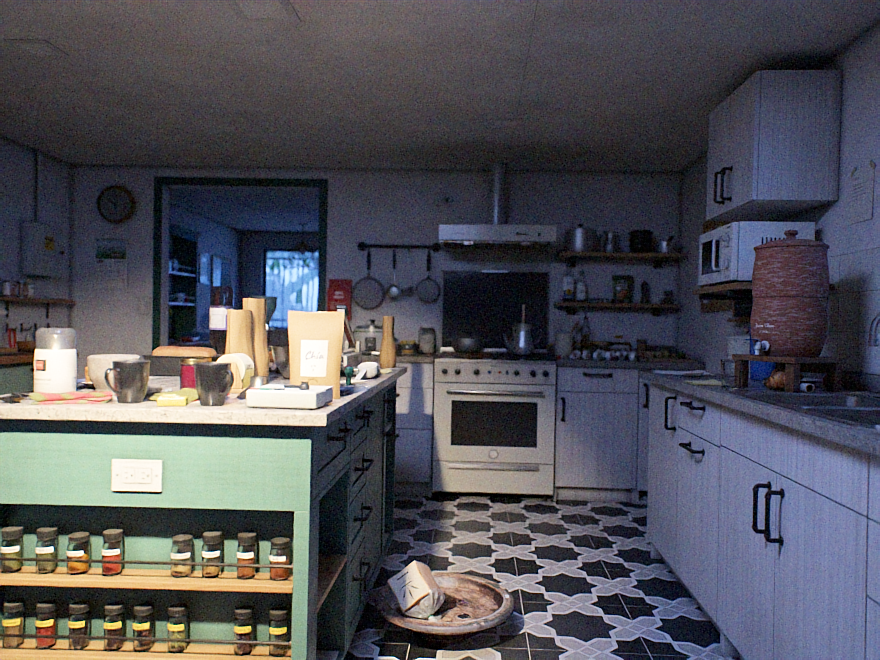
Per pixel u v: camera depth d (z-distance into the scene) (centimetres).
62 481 165.9
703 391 245.9
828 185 278.2
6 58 306.6
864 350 256.7
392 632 251.4
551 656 235.8
